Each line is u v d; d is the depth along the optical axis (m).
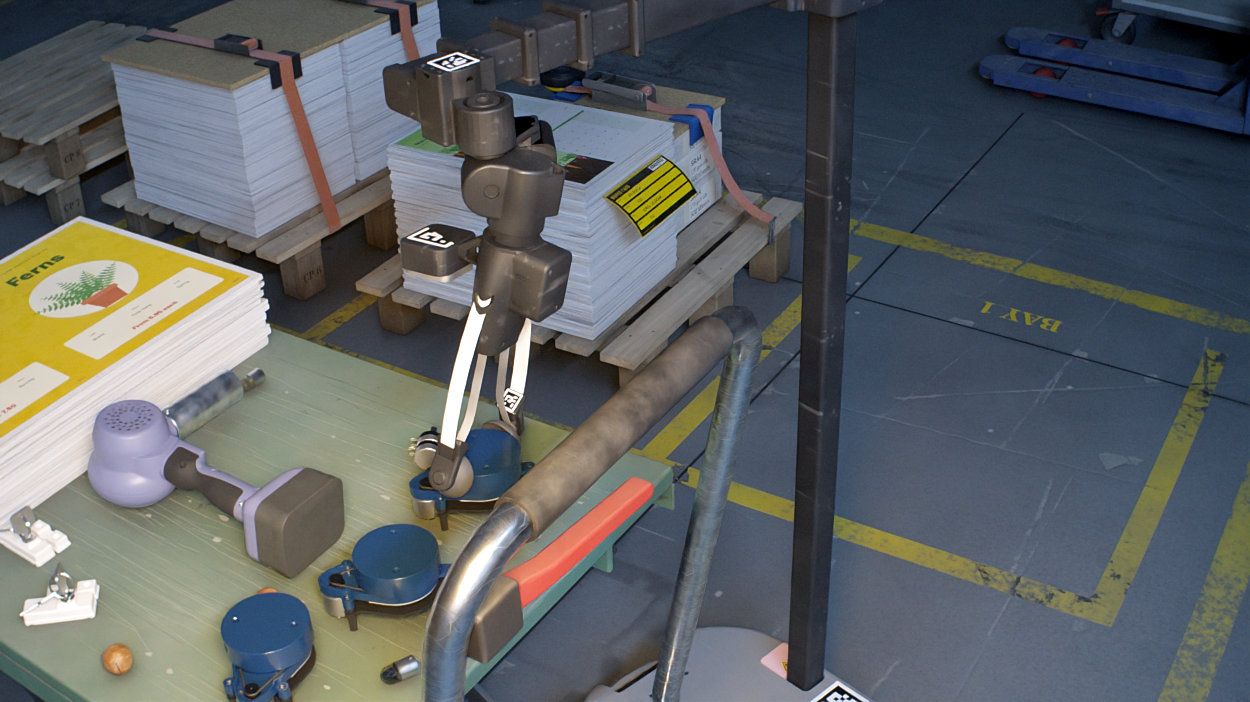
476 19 4.684
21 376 1.282
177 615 1.112
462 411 1.357
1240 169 3.528
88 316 1.376
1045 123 3.794
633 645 2.122
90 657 1.068
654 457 2.532
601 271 2.579
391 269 2.877
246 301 1.430
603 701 1.806
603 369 2.788
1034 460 2.482
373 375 1.417
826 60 1.359
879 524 2.348
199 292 1.410
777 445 2.552
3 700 2.018
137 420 1.221
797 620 1.760
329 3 3.254
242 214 3.023
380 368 1.428
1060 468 2.458
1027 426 2.572
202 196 3.083
